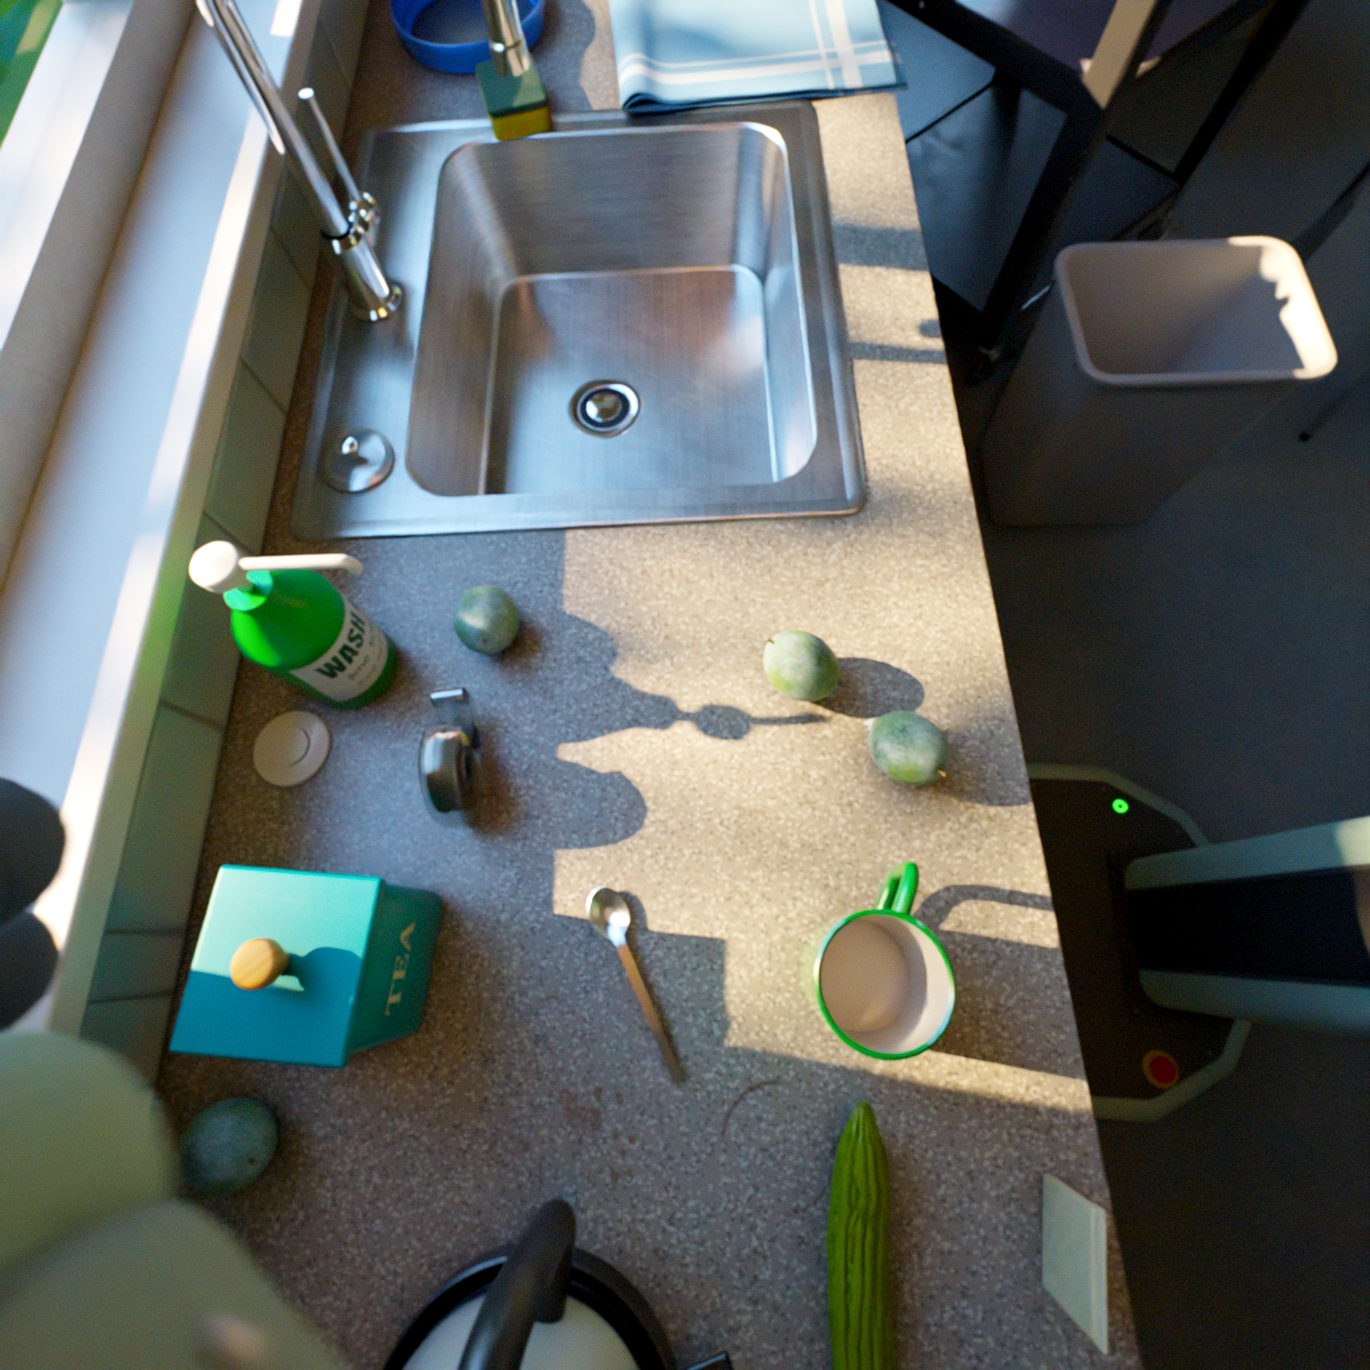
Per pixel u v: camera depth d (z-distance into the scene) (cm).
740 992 50.4
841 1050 48.9
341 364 71.1
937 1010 42.6
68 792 42.7
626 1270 45.2
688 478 85.1
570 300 95.5
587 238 92.4
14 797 5.7
